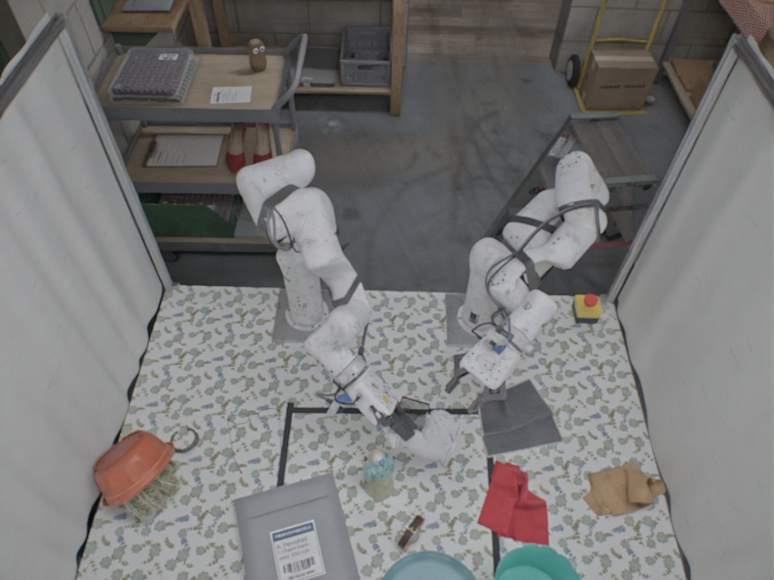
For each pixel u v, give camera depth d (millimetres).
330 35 3859
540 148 3530
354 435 1568
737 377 1199
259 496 1414
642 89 3660
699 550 1338
